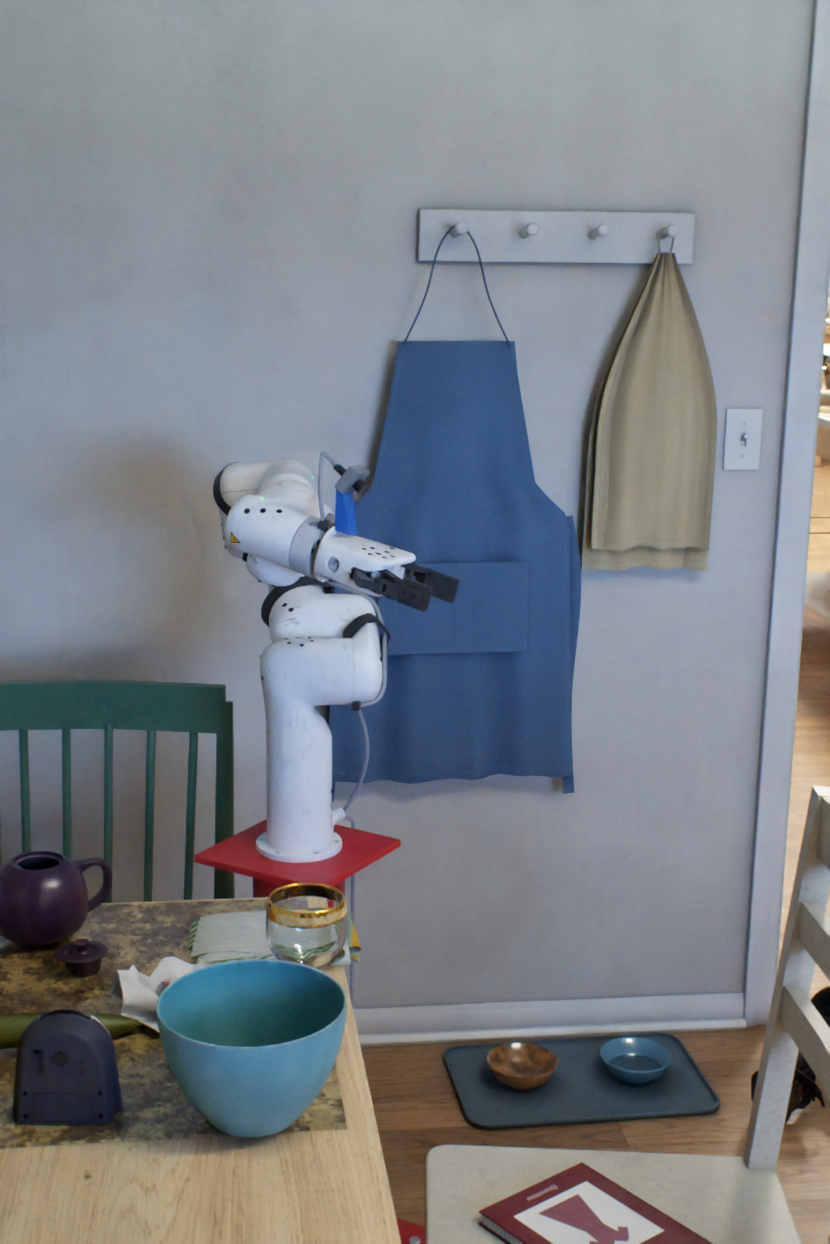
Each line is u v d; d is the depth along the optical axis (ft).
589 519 10.288
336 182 9.737
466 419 9.966
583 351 10.158
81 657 10.214
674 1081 10.597
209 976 5.569
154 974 6.214
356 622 8.033
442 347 9.847
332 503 10.184
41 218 9.577
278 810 7.979
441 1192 6.755
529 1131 10.021
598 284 10.072
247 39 9.489
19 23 9.318
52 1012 5.351
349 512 7.038
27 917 6.465
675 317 9.931
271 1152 5.241
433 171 9.792
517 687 10.404
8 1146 5.243
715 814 11.003
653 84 9.834
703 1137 9.994
